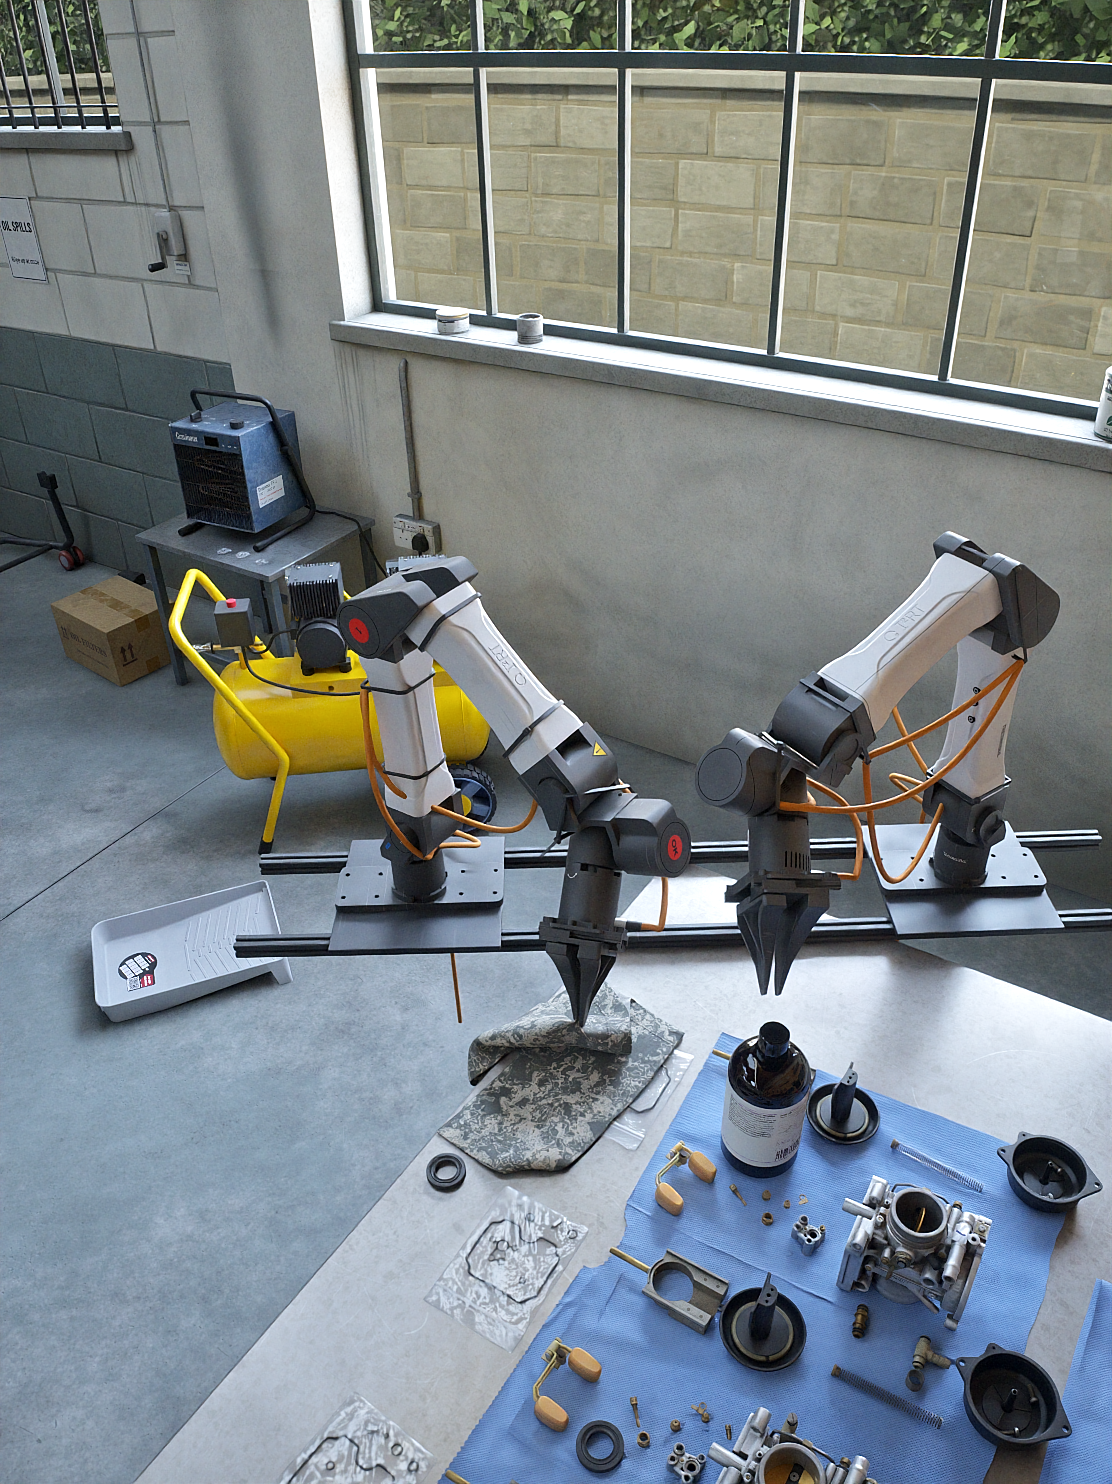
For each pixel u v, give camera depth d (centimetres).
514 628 323.4
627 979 124.0
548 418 280.2
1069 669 237.6
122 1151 209.8
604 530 288.1
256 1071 225.5
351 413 316.5
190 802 301.5
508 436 289.9
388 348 293.6
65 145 321.7
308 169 281.9
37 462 419.2
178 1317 182.4
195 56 283.2
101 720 336.7
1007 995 120.4
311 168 281.2
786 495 254.6
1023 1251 95.5
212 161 297.9
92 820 295.7
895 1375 87.1
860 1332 89.2
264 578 299.6
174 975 247.4
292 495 321.1
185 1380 173.5
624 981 123.8
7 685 355.5
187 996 239.7
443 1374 88.3
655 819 102.2
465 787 279.2
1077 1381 85.7
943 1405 85.0
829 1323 90.9
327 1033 233.6
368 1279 95.3
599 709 320.8
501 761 314.1
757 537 264.3
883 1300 92.4
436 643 105.4
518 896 267.7
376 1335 91.1
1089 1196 99.8
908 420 227.3
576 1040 111.3
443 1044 230.6
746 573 271.0
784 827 101.0
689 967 125.3
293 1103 218.8
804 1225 97.1
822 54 214.6
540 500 294.7
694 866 139.5
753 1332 88.9
